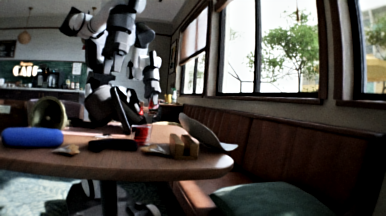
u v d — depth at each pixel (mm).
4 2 2714
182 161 415
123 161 376
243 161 1183
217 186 953
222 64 2270
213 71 2292
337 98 733
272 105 1214
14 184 1288
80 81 4087
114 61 535
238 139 1288
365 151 491
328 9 758
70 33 870
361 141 510
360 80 697
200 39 2810
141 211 1031
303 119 952
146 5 3668
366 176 449
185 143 479
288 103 1072
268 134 1010
